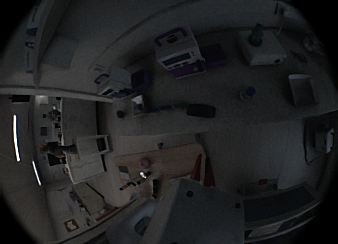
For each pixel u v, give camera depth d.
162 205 0.079
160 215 0.064
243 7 0.141
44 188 2.387
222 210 0.057
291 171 0.599
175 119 0.501
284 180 0.645
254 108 0.326
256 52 0.229
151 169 0.638
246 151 1.004
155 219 0.068
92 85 0.836
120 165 0.800
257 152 0.928
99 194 3.004
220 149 1.170
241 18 0.230
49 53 0.183
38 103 3.404
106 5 0.172
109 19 0.251
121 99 0.693
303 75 0.140
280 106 0.259
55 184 3.366
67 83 0.639
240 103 0.356
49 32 0.099
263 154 0.883
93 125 2.340
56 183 3.513
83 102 2.119
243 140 1.028
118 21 0.278
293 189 0.295
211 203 0.063
